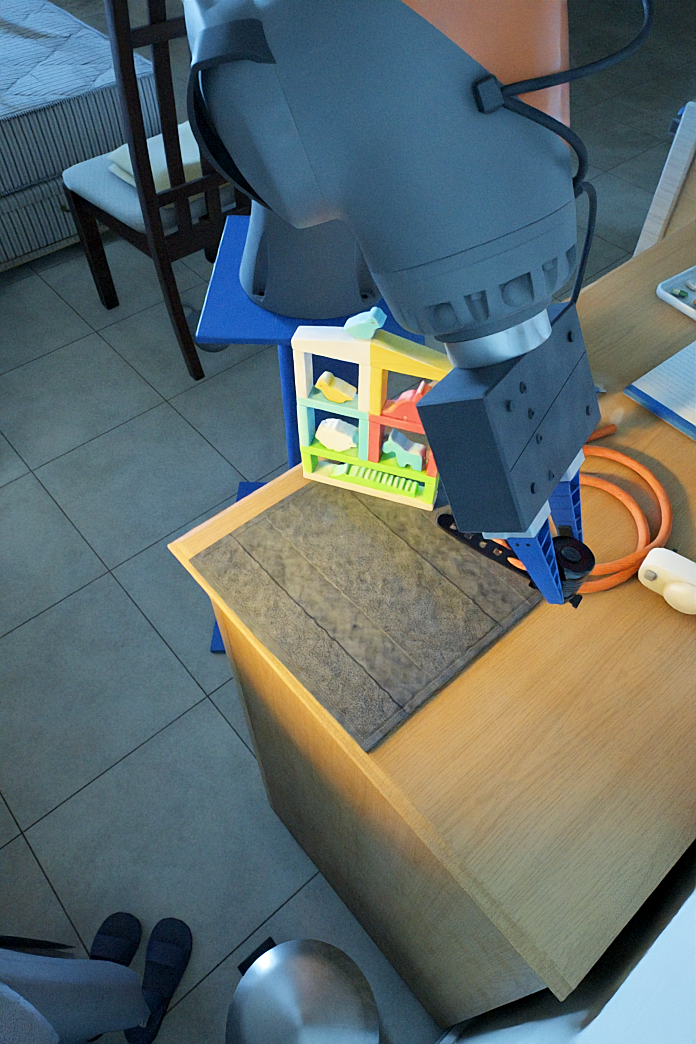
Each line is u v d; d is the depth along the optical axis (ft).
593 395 1.410
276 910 4.276
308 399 2.155
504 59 0.904
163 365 7.302
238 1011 3.183
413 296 1.100
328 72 0.903
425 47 0.874
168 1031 3.912
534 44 0.916
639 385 2.751
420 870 2.278
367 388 2.042
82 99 7.520
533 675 2.035
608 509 2.409
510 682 2.021
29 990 2.651
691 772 1.869
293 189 1.019
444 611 2.144
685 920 1.555
